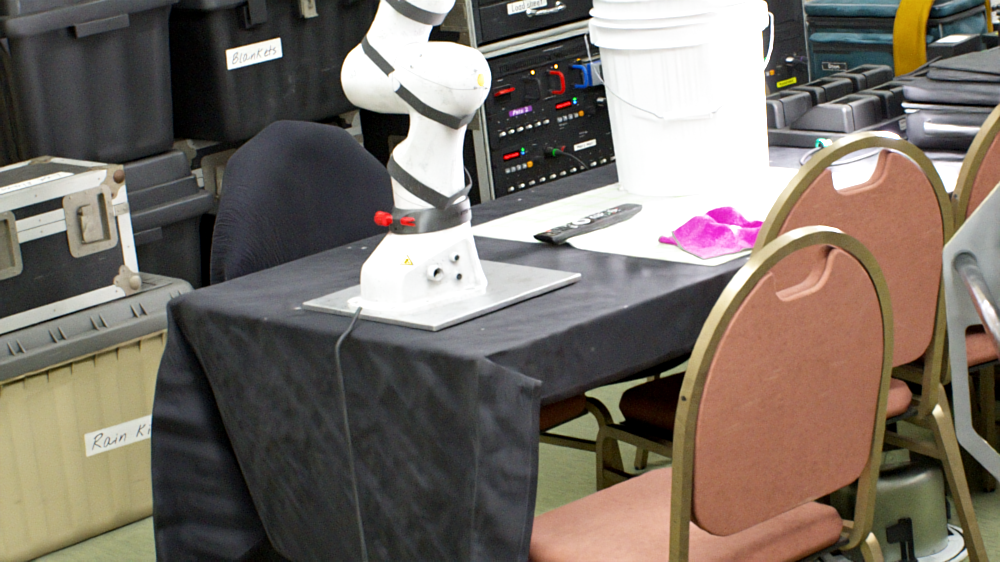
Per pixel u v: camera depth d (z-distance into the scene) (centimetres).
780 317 352.8
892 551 485.6
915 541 486.1
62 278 540.0
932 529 486.7
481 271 413.7
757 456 359.4
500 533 380.0
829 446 370.0
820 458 369.5
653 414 441.7
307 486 417.7
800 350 358.2
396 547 404.6
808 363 360.4
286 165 463.8
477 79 399.1
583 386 391.3
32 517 540.3
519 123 664.2
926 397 438.4
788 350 356.4
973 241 361.4
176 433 434.8
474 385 380.2
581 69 676.9
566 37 671.1
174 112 642.9
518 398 377.7
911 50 565.6
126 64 597.1
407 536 401.9
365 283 407.8
